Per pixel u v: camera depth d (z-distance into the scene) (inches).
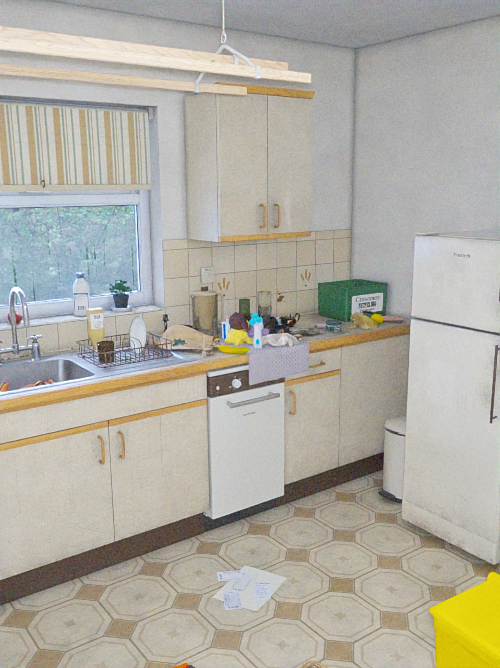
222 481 127.80
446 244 115.57
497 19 128.94
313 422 140.50
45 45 60.32
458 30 136.16
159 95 131.85
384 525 133.88
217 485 127.25
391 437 141.89
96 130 127.30
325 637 100.79
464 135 138.29
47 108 121.36
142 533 122.87
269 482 135.02
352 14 127.02
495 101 131.59
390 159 155.13
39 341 125.93
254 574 117.22
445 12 126.01
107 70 124.87
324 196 161.48
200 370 119.36
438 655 79.39
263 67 79.32
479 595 80.15
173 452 120.95
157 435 118.31
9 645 99.50
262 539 128.89
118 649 98.48
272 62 79.93
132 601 109.87
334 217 164.55
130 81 79.10
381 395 151.73
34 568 111.41
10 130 118.18
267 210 136.78
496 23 129.22
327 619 104.97
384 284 158.73
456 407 118.48
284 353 129.99
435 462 124.08
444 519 124.15
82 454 110.36
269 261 154.71
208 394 123.15
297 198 140.60
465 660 75.56
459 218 141.97
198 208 135.91
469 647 74.28
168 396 118.25
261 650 98.06
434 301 119.31
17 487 104.75
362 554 123.41
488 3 119.96
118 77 78.16
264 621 104.59
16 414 102.63
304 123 138.27
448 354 118.36
